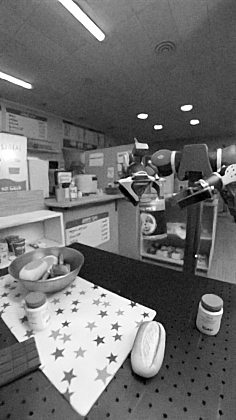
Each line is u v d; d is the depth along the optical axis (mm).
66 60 1901
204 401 221
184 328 372
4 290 510
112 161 2292
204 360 288
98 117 4028
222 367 270
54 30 1439
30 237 1268
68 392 238
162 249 2265
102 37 1519
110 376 266
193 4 1177
